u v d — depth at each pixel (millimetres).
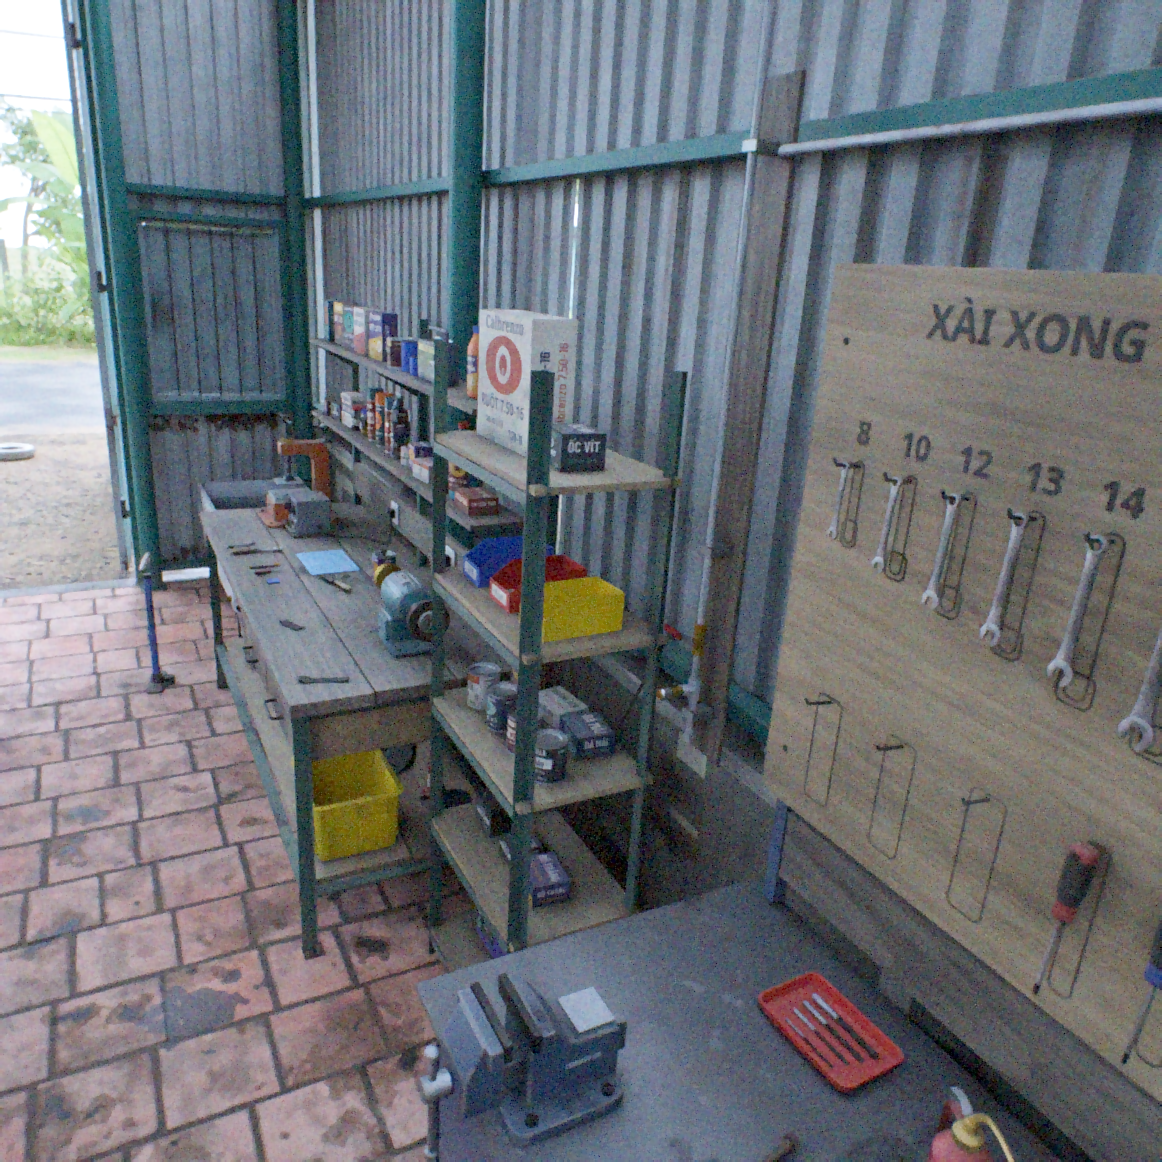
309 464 5748
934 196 1571
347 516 4167
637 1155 1245
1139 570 1058
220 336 5424
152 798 3443
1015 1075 1298
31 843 3149
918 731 1377
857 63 1666
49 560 5884
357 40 4367
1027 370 1158
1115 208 1285
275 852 3180
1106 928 1139
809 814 1620
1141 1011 1061
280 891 2989
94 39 4547
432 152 3631
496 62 3021
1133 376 1042
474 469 2029
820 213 1797
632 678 2475
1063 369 1115
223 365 5482
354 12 4388
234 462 5678
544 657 1905
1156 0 1210
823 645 1544
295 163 5178
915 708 1378
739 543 1841
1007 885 1263
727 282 2070
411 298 4073
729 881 2164
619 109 2391
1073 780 1159
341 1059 2382
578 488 1815
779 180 1632
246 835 3262
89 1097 2232
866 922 1536
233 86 5053
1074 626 1099
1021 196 1408
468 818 2612
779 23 1842
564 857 2467
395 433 3226
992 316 1195
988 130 1214
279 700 2677
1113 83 1197
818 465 1511
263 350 5560
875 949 1523
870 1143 1284
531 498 1804
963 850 1325
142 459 5241
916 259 1616
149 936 2760
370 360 3341
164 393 5361
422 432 3389
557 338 1979
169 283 5165
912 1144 1287
